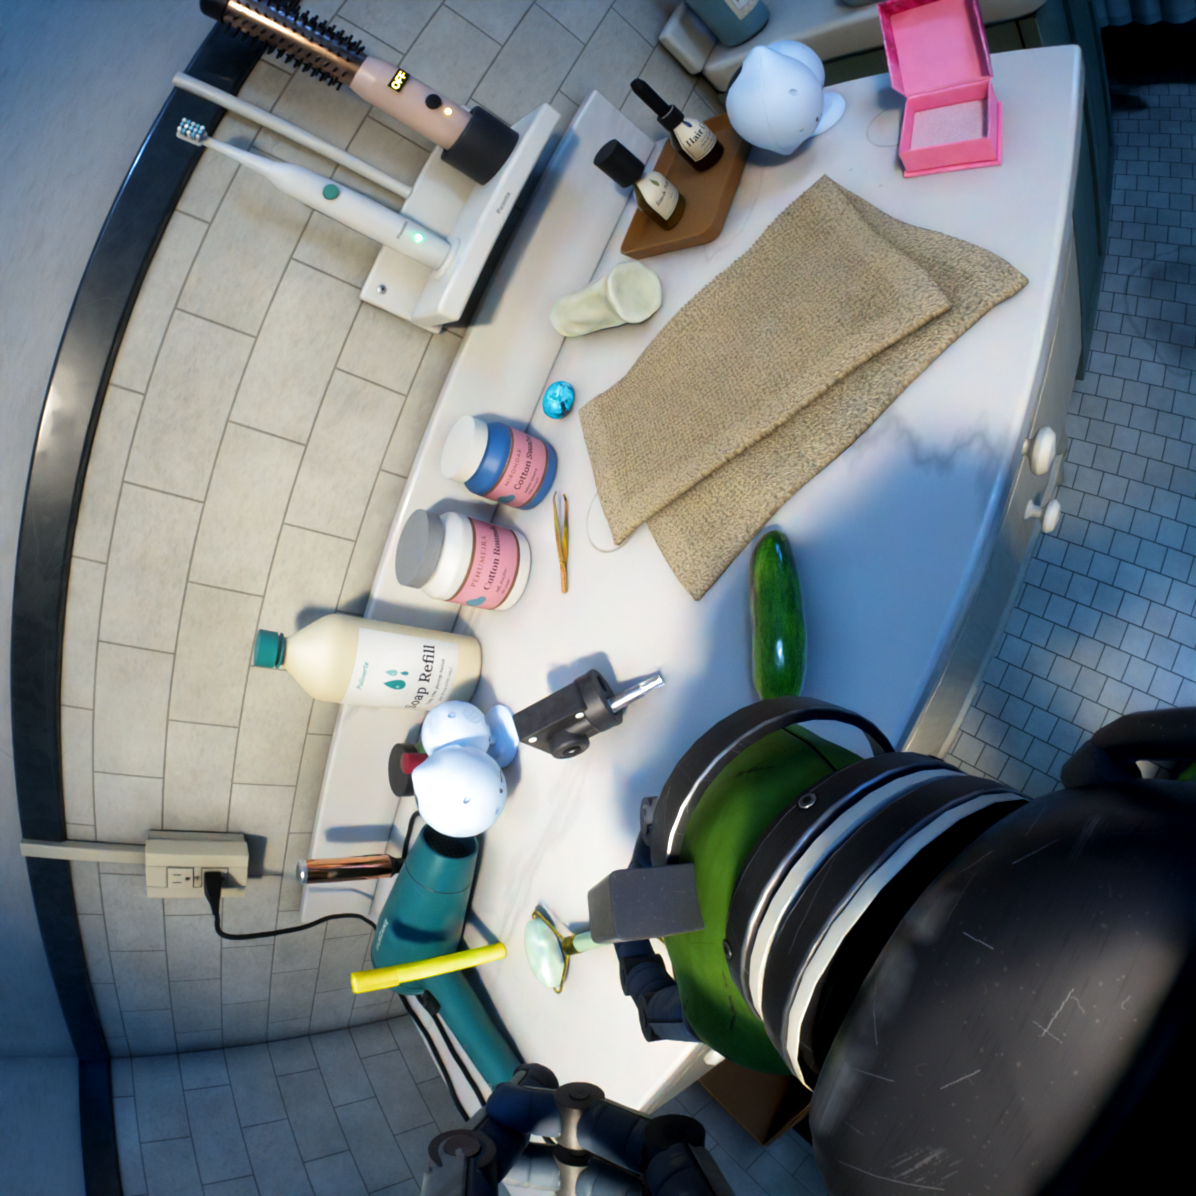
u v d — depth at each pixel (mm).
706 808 105
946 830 61
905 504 251
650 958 179
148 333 309
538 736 336
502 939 405
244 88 273
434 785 354
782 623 261
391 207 392
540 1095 117
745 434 323
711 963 88
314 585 473
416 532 431
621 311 400
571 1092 119
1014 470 226
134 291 286
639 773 341
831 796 76
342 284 395
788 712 107
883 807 69
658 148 493
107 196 251
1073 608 759
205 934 483
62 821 345
